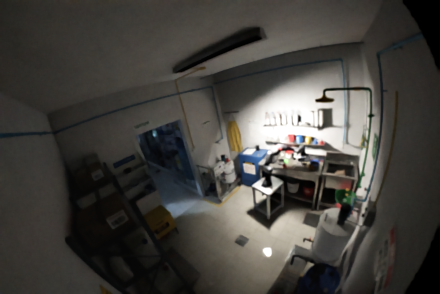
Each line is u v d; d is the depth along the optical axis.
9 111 0.551
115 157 2.344
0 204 0.282
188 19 0.687
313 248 1.356
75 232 0.935
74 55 0.631
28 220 0.431
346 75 1.621
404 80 0.336
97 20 0.444
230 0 0.549
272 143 3.163
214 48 1.312
